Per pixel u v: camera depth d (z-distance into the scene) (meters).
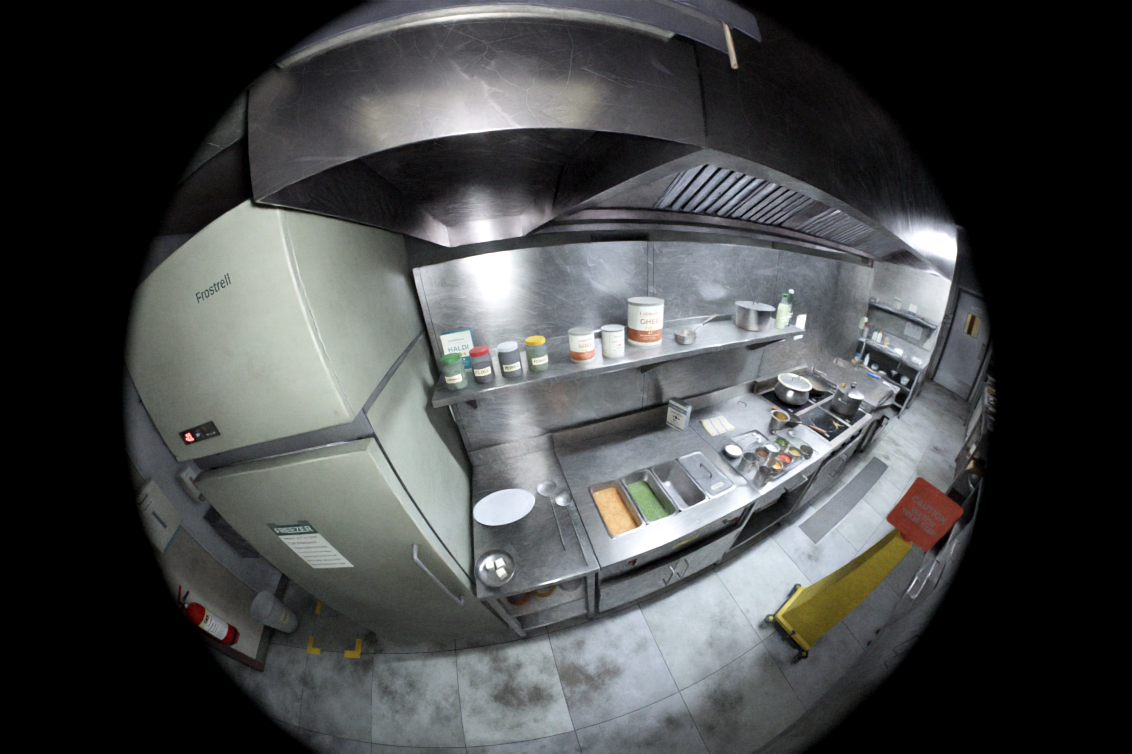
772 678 0.791
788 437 1.385
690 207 1.047
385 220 0.562
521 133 0.469
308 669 0.862
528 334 1.257
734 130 0.240
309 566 0.631
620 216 1.032
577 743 0.729
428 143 0.426
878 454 1.904
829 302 1.736
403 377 0.803
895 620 0.554
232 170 0.602
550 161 0.688
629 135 0.384
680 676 0.971
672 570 1.141
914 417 2.161
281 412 0.407
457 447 1.354
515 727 0.814
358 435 0.532
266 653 0.822
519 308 1.188
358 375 0.522
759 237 2.242
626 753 0.651
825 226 1.168
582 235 3.588
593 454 1.512
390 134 0.176
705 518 1.049
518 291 1.151
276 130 0.124
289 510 0.513
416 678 1.010
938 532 0.362
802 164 0.276
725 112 0.225
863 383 1.655
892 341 2.490
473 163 0.613
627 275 1.236
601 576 1.042
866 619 0.793
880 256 1.601
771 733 0.519
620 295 1.277
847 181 0.303
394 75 0.142
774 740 0.435
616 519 1.174
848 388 1.425
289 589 1.349
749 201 0.982
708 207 1.067
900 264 1.446
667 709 0.825
